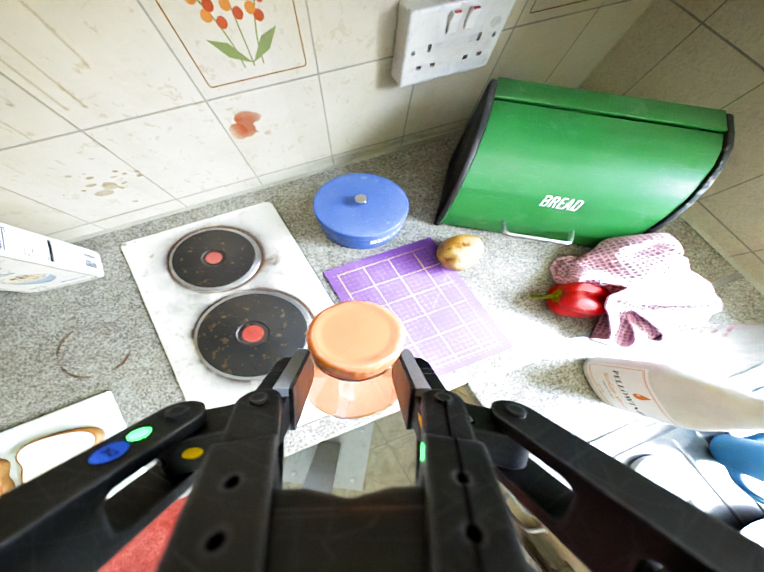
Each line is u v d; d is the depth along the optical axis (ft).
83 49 0.756
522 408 0.222
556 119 1.110
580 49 1.419
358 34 0.969
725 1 1.118
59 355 1.314
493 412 0.222
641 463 1.227
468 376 1.334
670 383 0.975
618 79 1.538
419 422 0.242
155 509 0.180
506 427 0.208
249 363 1.282
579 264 1.389
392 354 0.230
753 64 1.140
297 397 0.276
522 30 1.187
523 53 1.312
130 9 0.713
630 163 1.124
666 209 1.211
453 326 1.390
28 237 1.137
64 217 1.304
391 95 1.280
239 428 0.192
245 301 1.364
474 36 1.050
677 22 1.252
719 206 1.460
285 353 1.299
